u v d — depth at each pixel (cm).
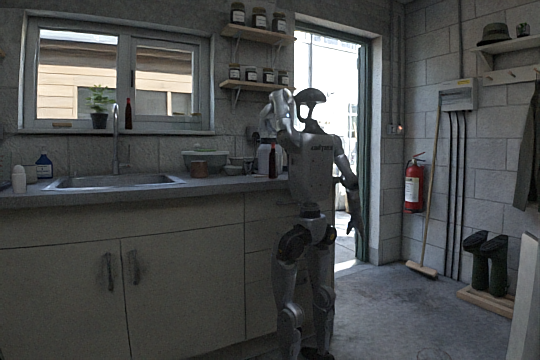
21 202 91.4
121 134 161.4
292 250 122.0
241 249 138.6
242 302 139.7
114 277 111.1
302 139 123.7
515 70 195.7
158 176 160.5
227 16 189.3
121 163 154.4
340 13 236.2
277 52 201.7
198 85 195.0
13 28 130.6
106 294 109.6
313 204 132.4
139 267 116.0
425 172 262.0
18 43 132.6
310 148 123.8
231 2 190.5
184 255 125.2
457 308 194.5
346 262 276.8
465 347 153.6
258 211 142.3
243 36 190.2
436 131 246.9
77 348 103.6
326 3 228.8
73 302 103.4
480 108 220.2
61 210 101.3
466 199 230.8
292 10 213.6
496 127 210.5
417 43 265.4
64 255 101.9
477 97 220.8
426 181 261.3
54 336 99.4
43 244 98.2
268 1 203.9
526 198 184.9
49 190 103.0
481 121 219.8
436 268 253.0
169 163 175.2
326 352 146.3
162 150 172.9
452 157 240.5
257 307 143.9
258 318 144.4
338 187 484.0
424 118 261.8
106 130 155.0
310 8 221.5
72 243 103.5
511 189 202.2
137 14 162.0
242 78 196.4
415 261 271.4
